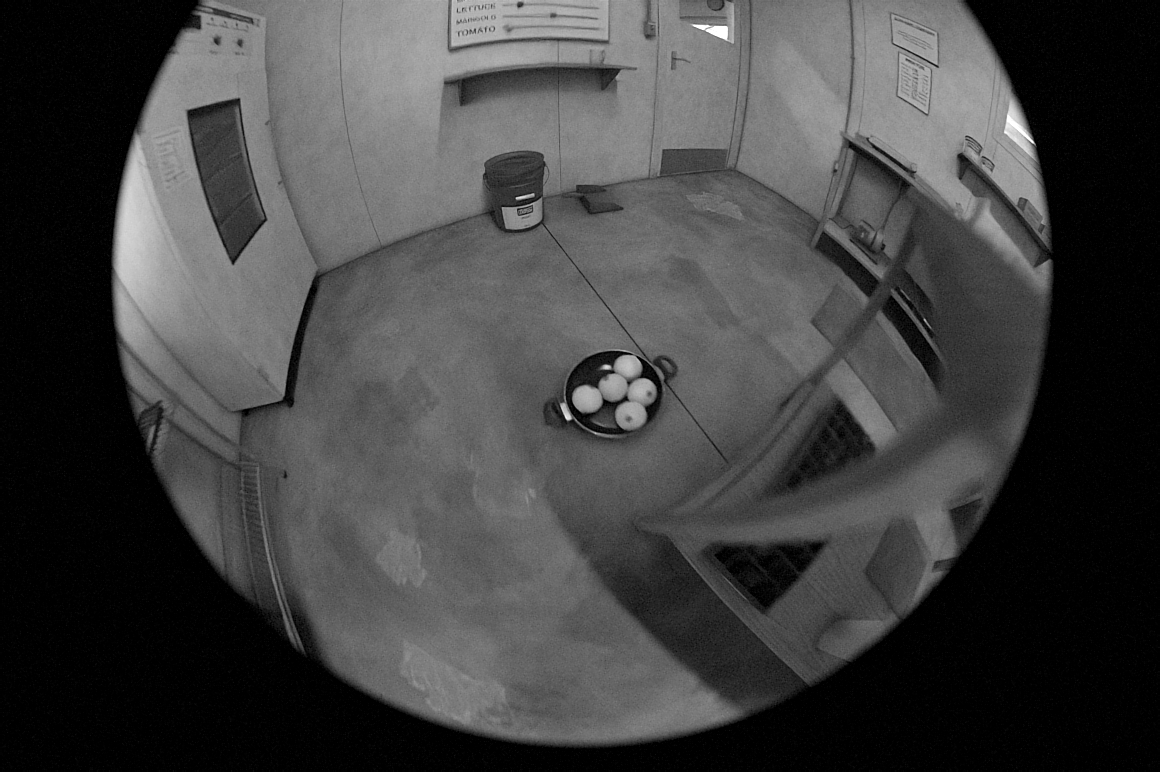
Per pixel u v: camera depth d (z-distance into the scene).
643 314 1.030
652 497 0.534
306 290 0.895
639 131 1.751
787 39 1.136
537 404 0.760
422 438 0.628
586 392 0.708
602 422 0.715
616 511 0.509
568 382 0.782
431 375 0.805
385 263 1.264
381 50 0.703
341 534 0.245
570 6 0.970
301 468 0.354
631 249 1.336
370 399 0.688
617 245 1.359
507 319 1.008
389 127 1.014
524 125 1.399
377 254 1.331
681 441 0.656
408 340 0.905
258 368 0.359
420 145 1.175
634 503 0.524
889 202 0.966
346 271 1.214
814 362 0.790
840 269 1.249
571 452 0.648
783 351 0.855
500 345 0.919
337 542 0.208
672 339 0.939
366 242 1.297
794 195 1.919
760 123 1.943
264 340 0.449
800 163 1.728
